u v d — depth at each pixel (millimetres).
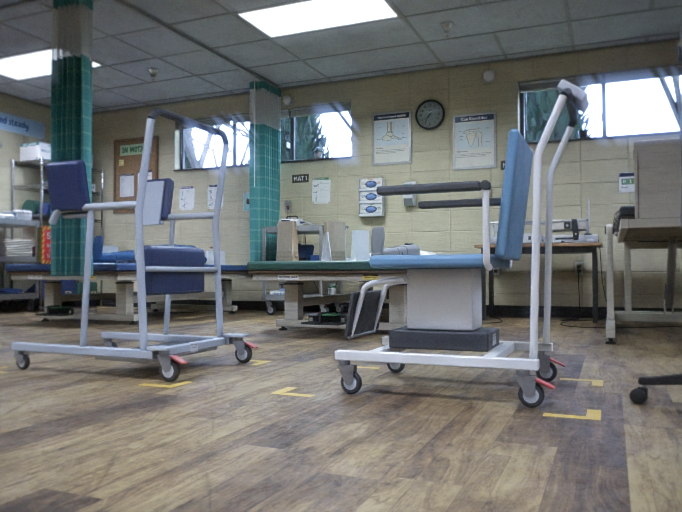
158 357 2485
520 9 4940
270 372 2708
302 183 6942
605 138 5764
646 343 3736
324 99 6861
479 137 6198
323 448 1539
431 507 1151
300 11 4974
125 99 7493
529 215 6009
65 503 1172
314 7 4900
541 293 5952
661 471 1349
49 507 1152
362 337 4141
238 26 5275
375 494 1219
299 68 6372
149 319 5762
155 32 5400
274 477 1322
